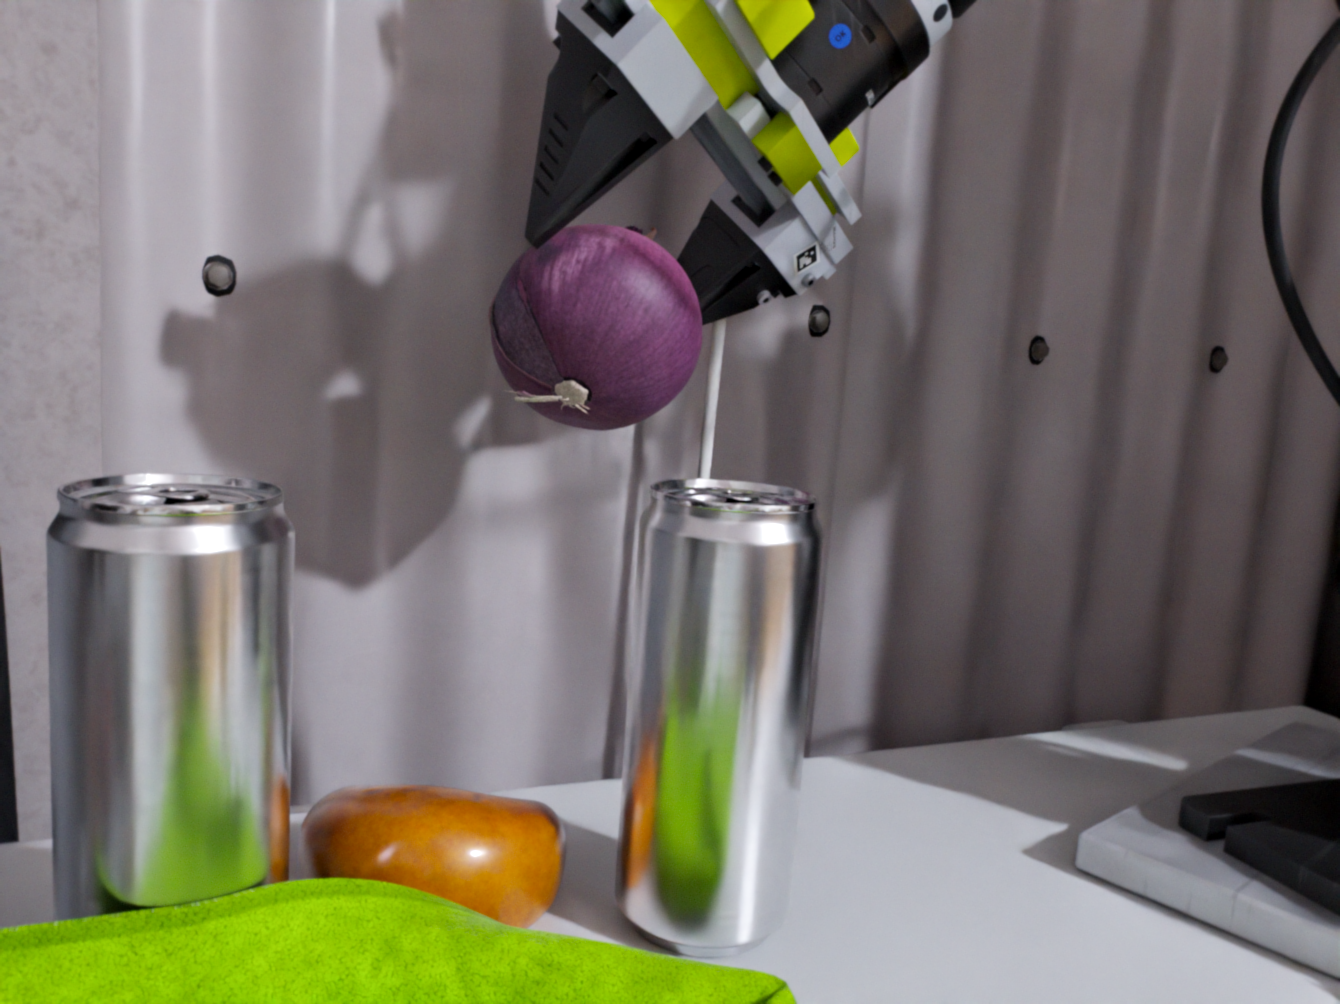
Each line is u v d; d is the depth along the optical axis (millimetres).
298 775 523
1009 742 560
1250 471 745
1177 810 450
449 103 505
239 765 278
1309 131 711
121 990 270
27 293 443
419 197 513
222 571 266
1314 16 700
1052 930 380
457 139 507
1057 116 649
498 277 520
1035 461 686
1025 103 620
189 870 273
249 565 271
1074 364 674
